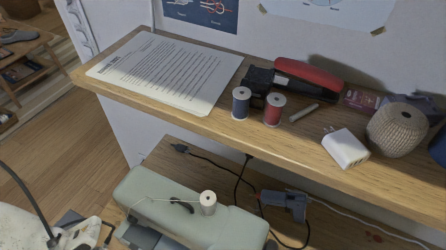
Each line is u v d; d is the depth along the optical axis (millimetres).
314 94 519
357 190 394
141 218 586
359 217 844
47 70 2312
